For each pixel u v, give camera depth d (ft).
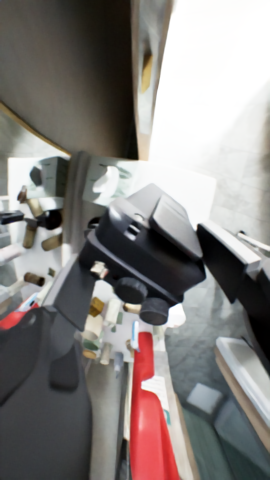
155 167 1.241
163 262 0.164
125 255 0.176
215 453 6.640
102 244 0.180
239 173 3.159
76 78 0.768
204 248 0.199
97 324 1.675
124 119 2.230
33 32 0.552
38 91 0.552
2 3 0.483
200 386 6.363
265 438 3.708
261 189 3.188
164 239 0.183
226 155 3.068
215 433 6.997
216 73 2.622
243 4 2.473
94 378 3.140
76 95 0.786
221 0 2.475
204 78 2.649
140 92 0.470
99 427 2.549
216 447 6.749
